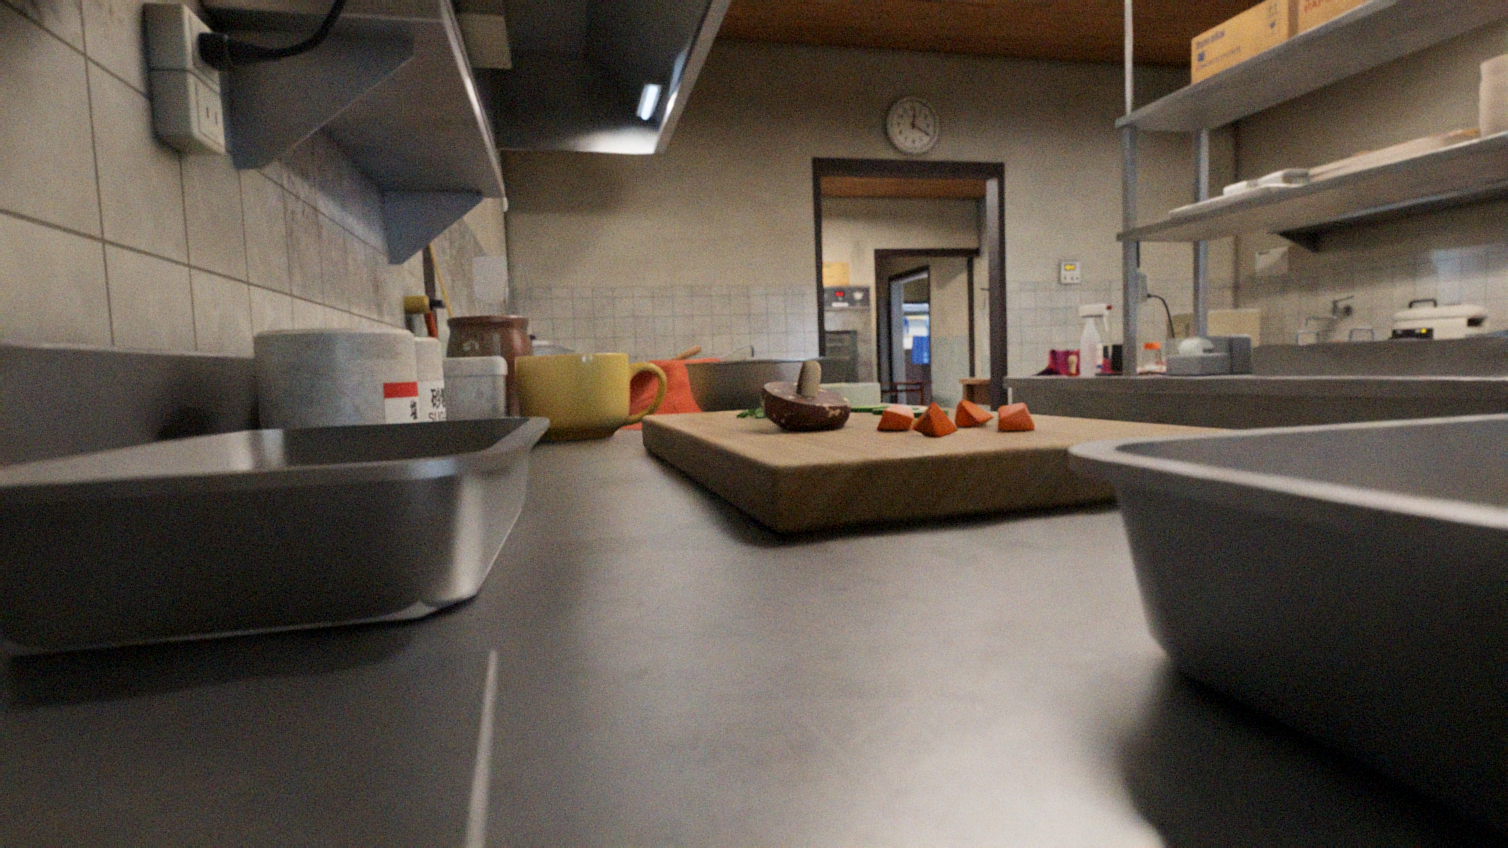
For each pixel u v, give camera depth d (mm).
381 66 629
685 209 3908
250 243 629
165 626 193
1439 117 3585
